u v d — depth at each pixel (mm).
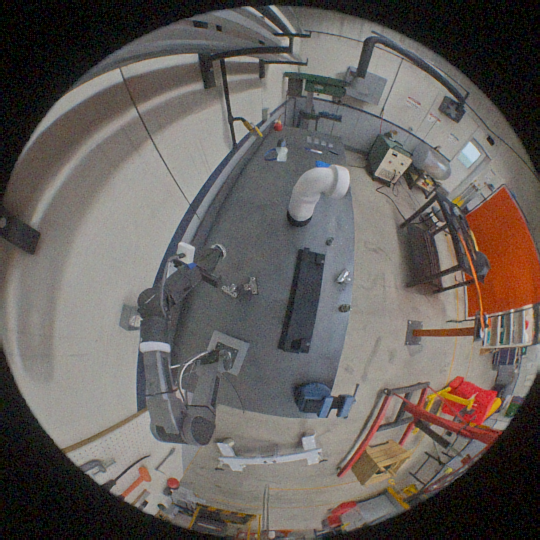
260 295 623
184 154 377
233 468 721
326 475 722
